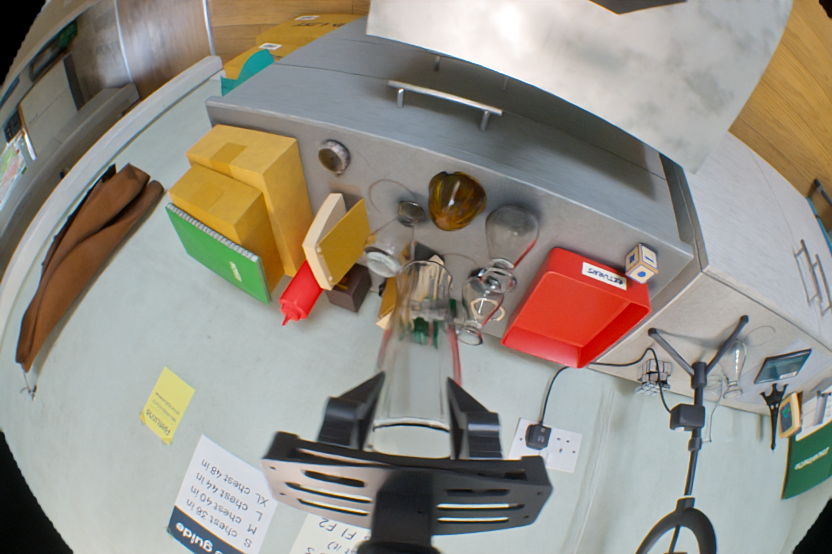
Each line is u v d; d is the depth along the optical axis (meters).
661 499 0.510
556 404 0.648
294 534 0.438
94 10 0.994
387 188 0.489
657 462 0.567
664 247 0.385
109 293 0.633
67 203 0.726
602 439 0.604
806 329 0.339
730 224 0.438
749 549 0.328
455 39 0.353
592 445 0.596
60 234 0.524
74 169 0.755
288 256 0.570
